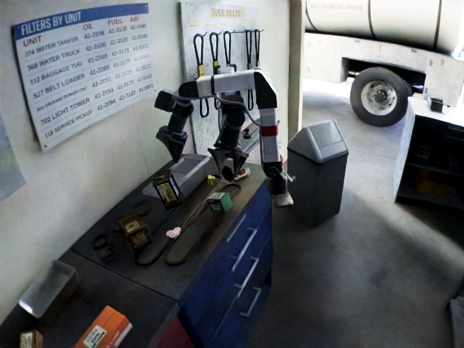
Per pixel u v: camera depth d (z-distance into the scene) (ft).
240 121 2.749
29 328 1.725
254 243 3.995
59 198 2.406
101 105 2.660
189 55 3.867
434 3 9.502
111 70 2.621
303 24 7.910
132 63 2.897
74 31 1.915
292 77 9.032
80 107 2.377
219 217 3.083
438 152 8.587
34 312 1.864
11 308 1.830
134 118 3.280
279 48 7.600
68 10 1.728
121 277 2.354
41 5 1.401
